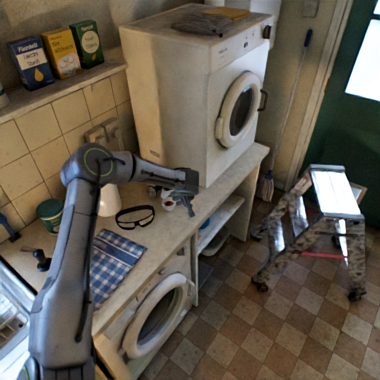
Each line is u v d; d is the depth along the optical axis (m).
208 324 1.858
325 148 2.270
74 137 1.309
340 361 1.691
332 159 2.287
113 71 1.136
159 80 1.196
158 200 1.393
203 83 1.070
